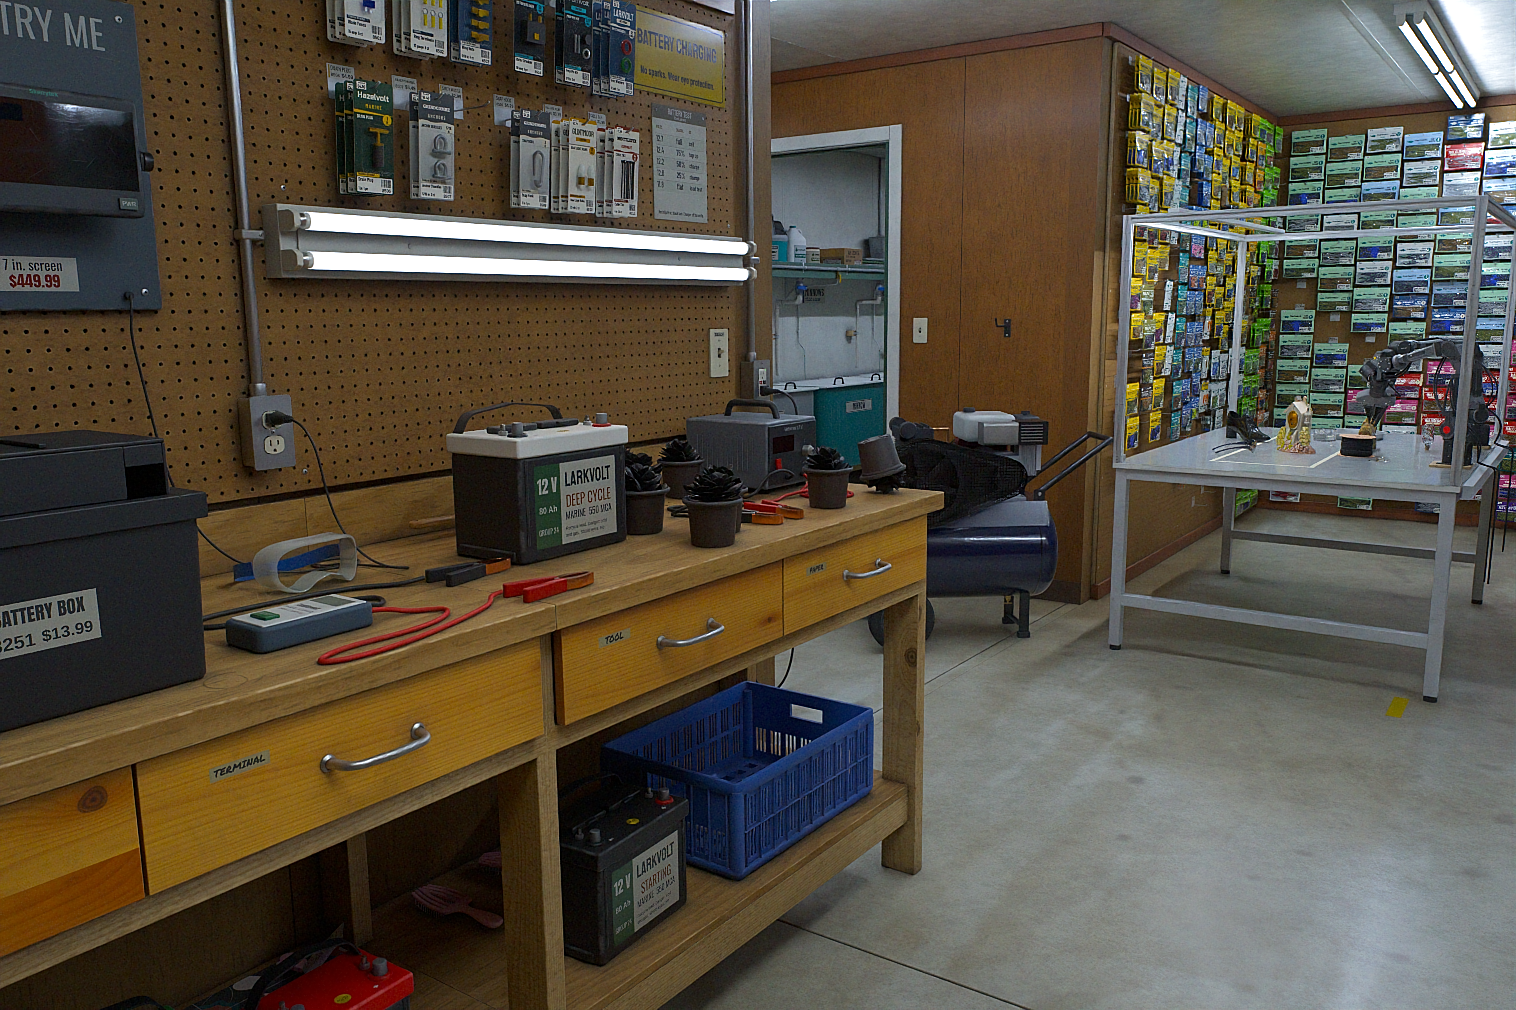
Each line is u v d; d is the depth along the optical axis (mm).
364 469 2015
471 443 1880
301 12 1842
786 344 8068
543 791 1672
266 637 1390
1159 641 4564
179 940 1846
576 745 2557
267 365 1850
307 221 1797
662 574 1800
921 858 2722
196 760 1219
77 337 1614
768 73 2905
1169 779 3234
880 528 2377
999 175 5069
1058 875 2695
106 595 1202
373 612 1536
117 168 1540
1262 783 3201
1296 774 3260
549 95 2284
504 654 1561
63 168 1487
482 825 2352
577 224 2378
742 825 2206
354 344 1976
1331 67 5668
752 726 2799
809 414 7300
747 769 2740
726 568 1935
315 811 1343
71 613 1174
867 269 8207
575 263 2279
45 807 1100
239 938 1931
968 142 5130
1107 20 4691
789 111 5640
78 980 1722
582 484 1948
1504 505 6641
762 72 2884
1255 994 2222
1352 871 2700
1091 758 3390
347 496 1999
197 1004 1845
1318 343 7146
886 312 5489
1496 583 5452
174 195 1705
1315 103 6680
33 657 1150
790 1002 2211
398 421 2064
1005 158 5042
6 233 1514
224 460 1806
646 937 2032
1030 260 5043
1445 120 6644
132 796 1167
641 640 1792
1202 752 3427
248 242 1781
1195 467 4183
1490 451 4551
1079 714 3757
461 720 1511
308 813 1336
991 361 5216
